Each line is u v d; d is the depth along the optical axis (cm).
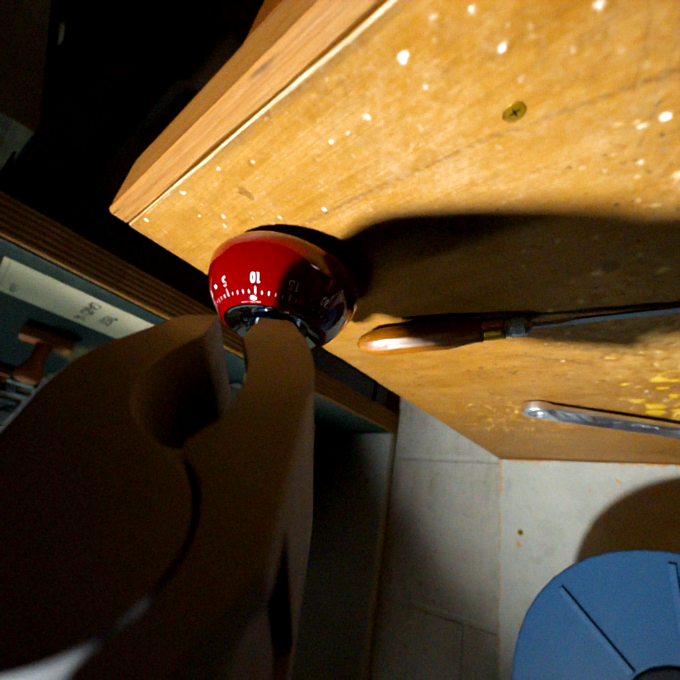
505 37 11.3
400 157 15.5
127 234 44.7
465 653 53.5
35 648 5.3
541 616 37.6
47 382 10.0
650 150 13.5
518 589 51.0
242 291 19.4
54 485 7.5
